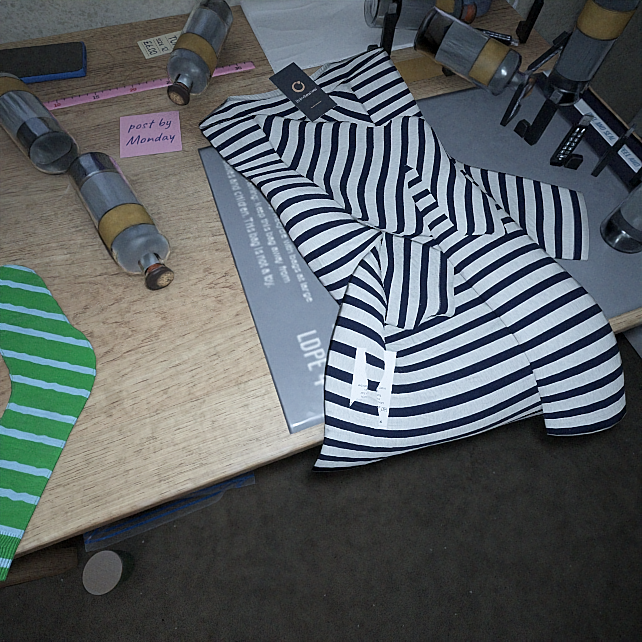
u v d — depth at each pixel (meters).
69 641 0.893
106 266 0.439
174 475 0.351
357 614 0.931
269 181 0.438
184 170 0.503
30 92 0.489
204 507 1.017
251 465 0.358
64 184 0.487
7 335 0.399
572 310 0.392
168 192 0.487
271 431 0.369
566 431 0.404
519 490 1.058
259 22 0.642
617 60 1.147
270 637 0.907
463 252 0.433
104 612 0.917
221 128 0.503
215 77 0.582
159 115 0.543
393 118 0.509
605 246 0.473
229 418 0.373
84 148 0.514
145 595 0.933
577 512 1.040
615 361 0.400
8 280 0.425
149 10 0.665
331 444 0.364
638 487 1.071
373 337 0.357
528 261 0.416
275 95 0.562
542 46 0.641
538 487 1.063
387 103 0.515
